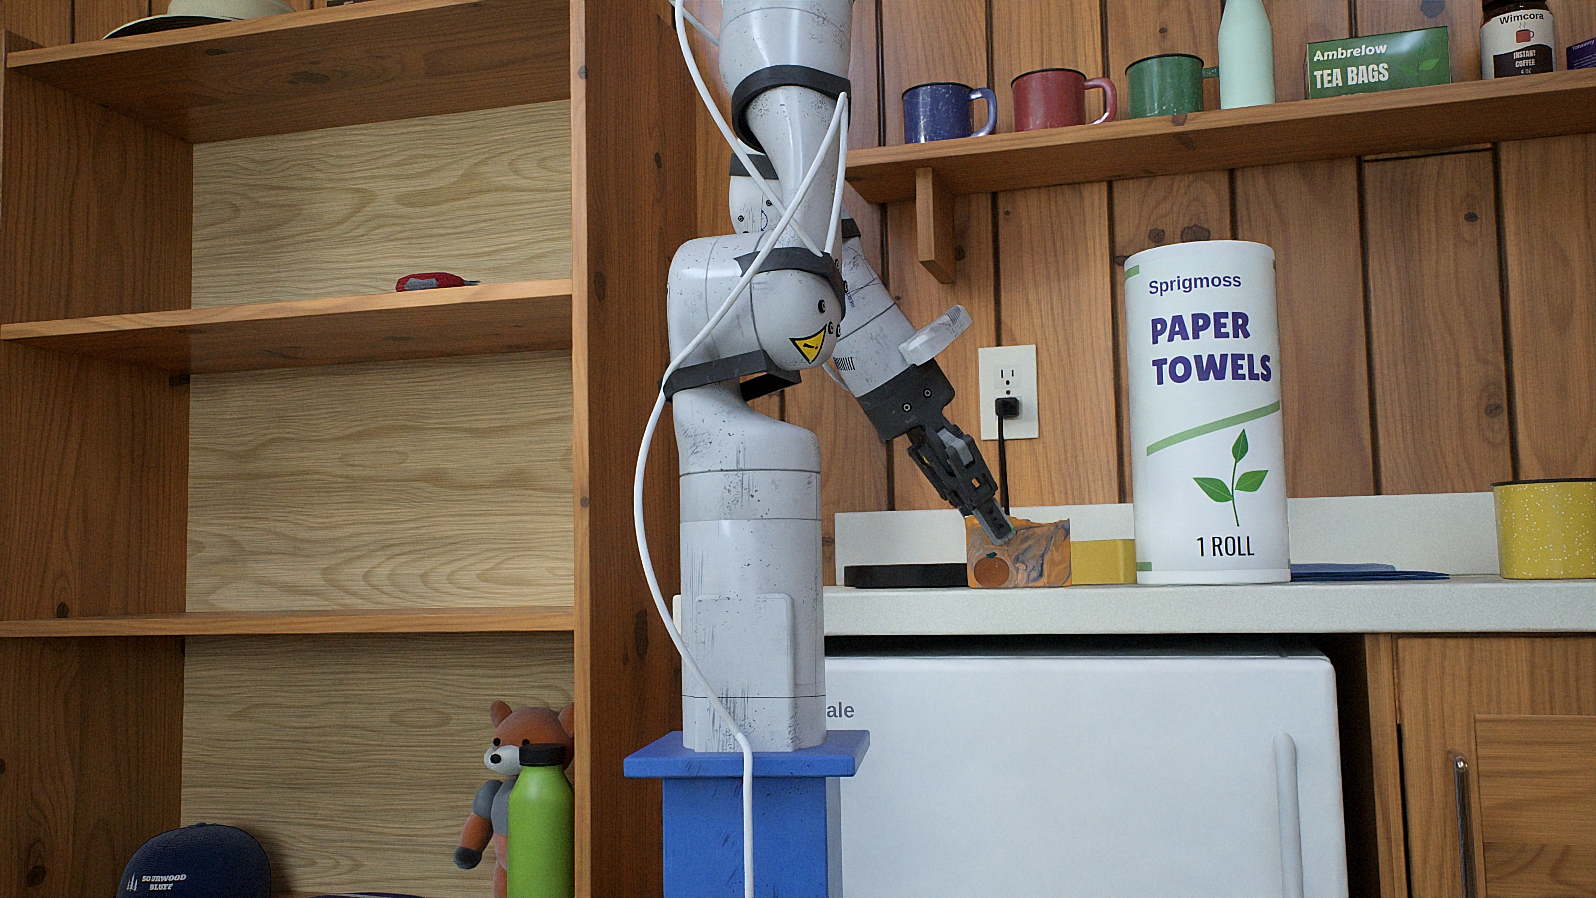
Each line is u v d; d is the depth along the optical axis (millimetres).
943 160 1591
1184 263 1149
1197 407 1137
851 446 1757
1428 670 1049
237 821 1953
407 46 1699
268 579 1970
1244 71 1503
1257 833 1047
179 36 1682
